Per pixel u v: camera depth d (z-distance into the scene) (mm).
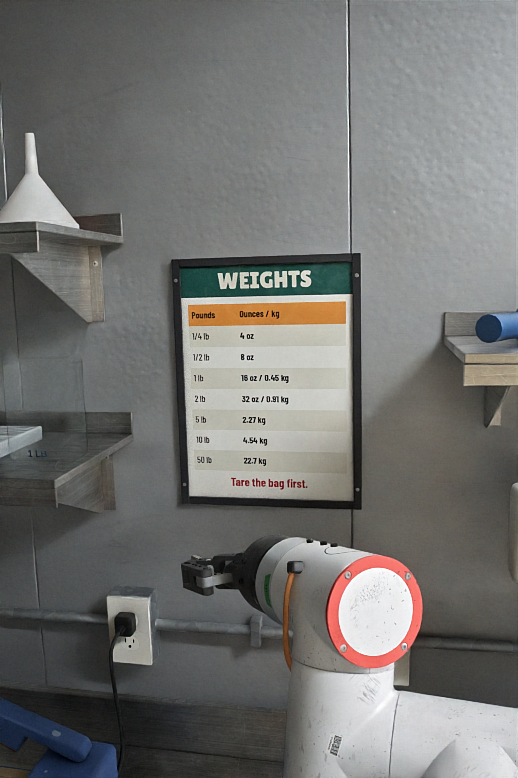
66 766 921
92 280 1053
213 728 1097
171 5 970
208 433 1054
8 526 1152
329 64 942
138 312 1050
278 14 945
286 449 1034
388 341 985
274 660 1097
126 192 1025
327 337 997
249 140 979
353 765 464
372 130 945
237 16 955
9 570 1165
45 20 1008
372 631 477
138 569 1118
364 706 475
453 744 448
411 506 1016
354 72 938
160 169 1010
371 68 933
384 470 1015
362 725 472
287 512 1054
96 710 1134
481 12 895
